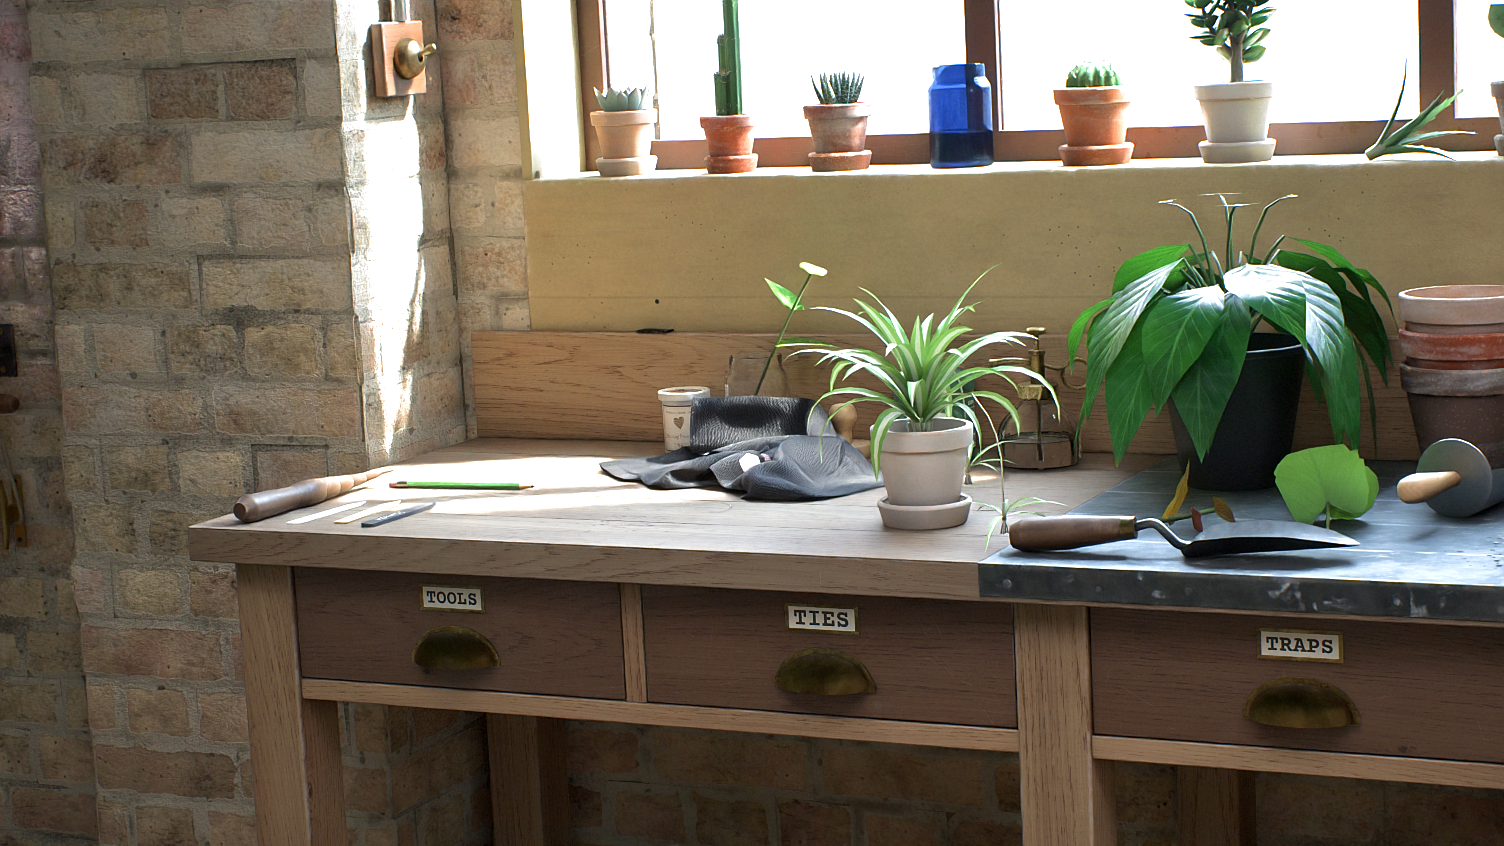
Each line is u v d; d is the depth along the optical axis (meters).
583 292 3.273
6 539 3.684
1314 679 2.380
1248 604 2.354
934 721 2.547
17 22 3.589
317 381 3.200
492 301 3.342
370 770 3.251
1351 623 2.360
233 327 3.240
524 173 3.288
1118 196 2.967
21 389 3.680
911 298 3.091
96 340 3.327
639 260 3.234
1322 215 2.875
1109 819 2.531
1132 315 2.675
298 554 2.782
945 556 2.492
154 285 3.278
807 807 3.264
